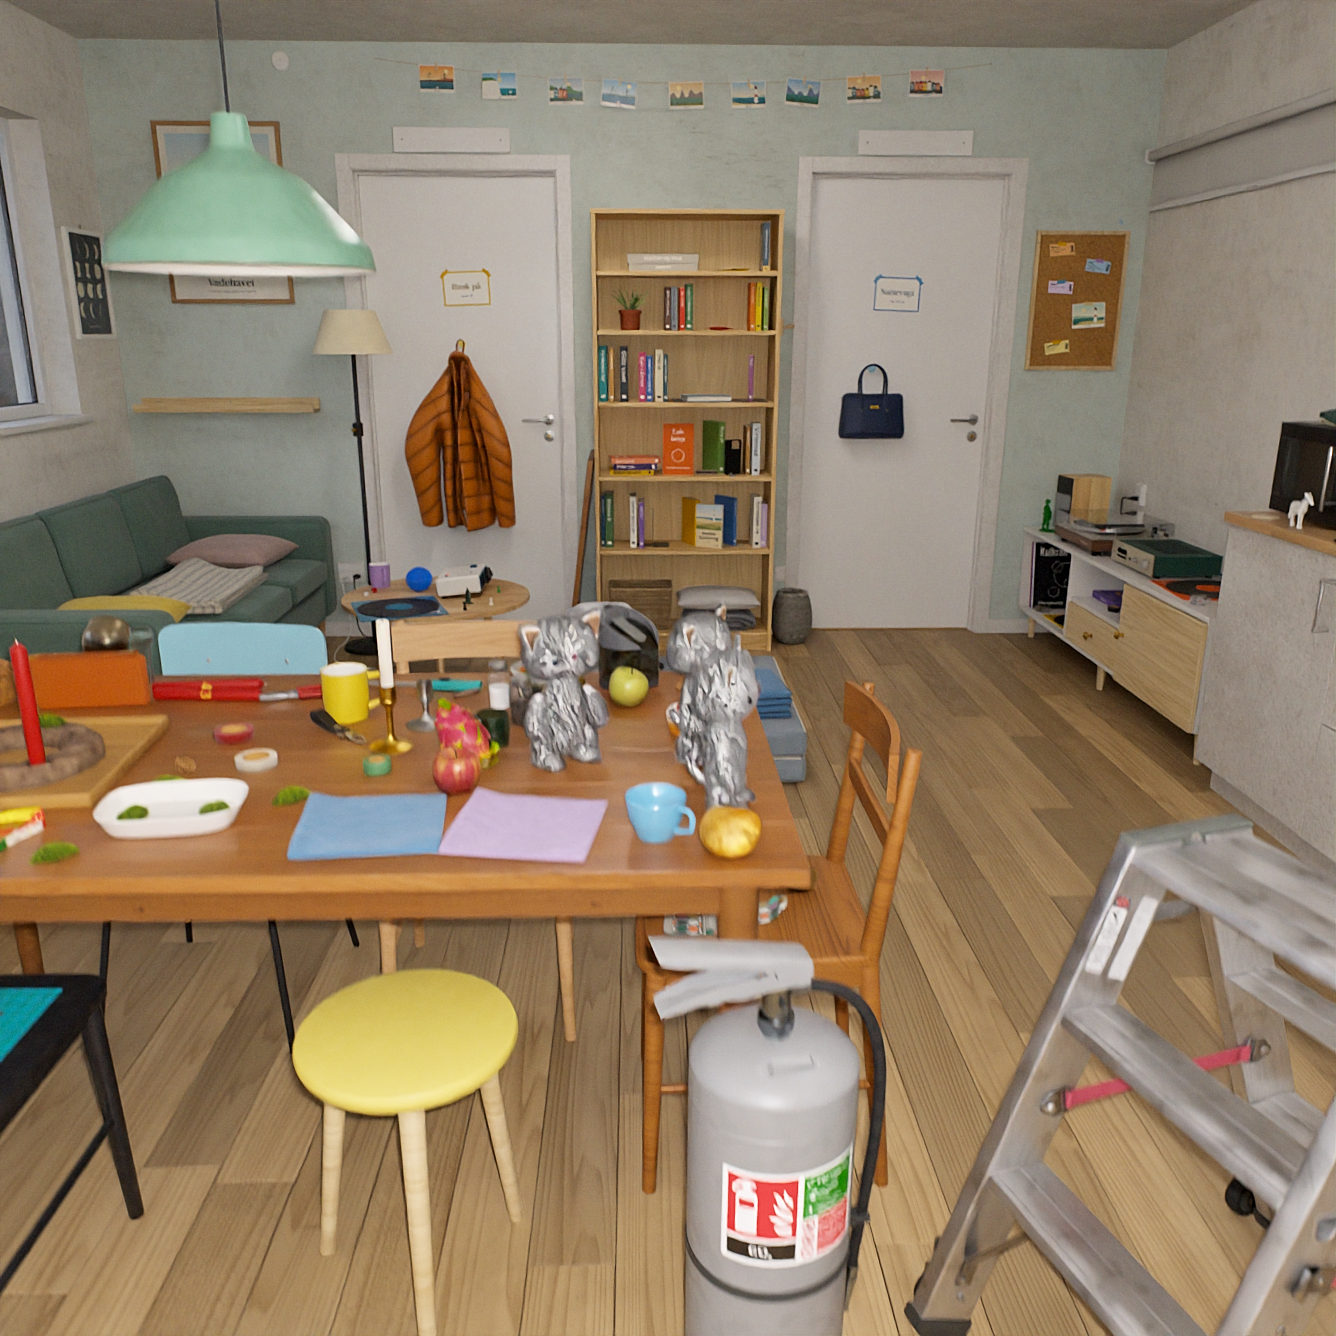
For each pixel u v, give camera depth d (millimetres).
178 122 4733
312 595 4969
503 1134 1779
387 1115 2106
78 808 1645
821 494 5369
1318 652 2949
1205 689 3536
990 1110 2123
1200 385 4521
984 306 5137
